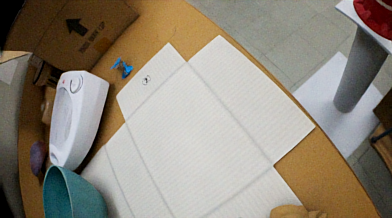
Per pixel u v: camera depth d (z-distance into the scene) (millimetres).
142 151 369
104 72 504
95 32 465
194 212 298
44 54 389
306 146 266
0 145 377
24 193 377
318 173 248
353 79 666
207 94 347
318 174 248
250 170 285
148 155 361
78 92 370
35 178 460
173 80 385
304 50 1206
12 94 531
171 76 391
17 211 322
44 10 286
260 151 288
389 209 718
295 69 1200
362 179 863
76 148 372
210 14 1615
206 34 392
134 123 396
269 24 1363
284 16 1333
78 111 365
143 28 489
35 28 301
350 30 1097
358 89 696
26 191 390
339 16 1154
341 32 1124
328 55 1131
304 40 1223
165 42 433
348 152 933
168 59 408
